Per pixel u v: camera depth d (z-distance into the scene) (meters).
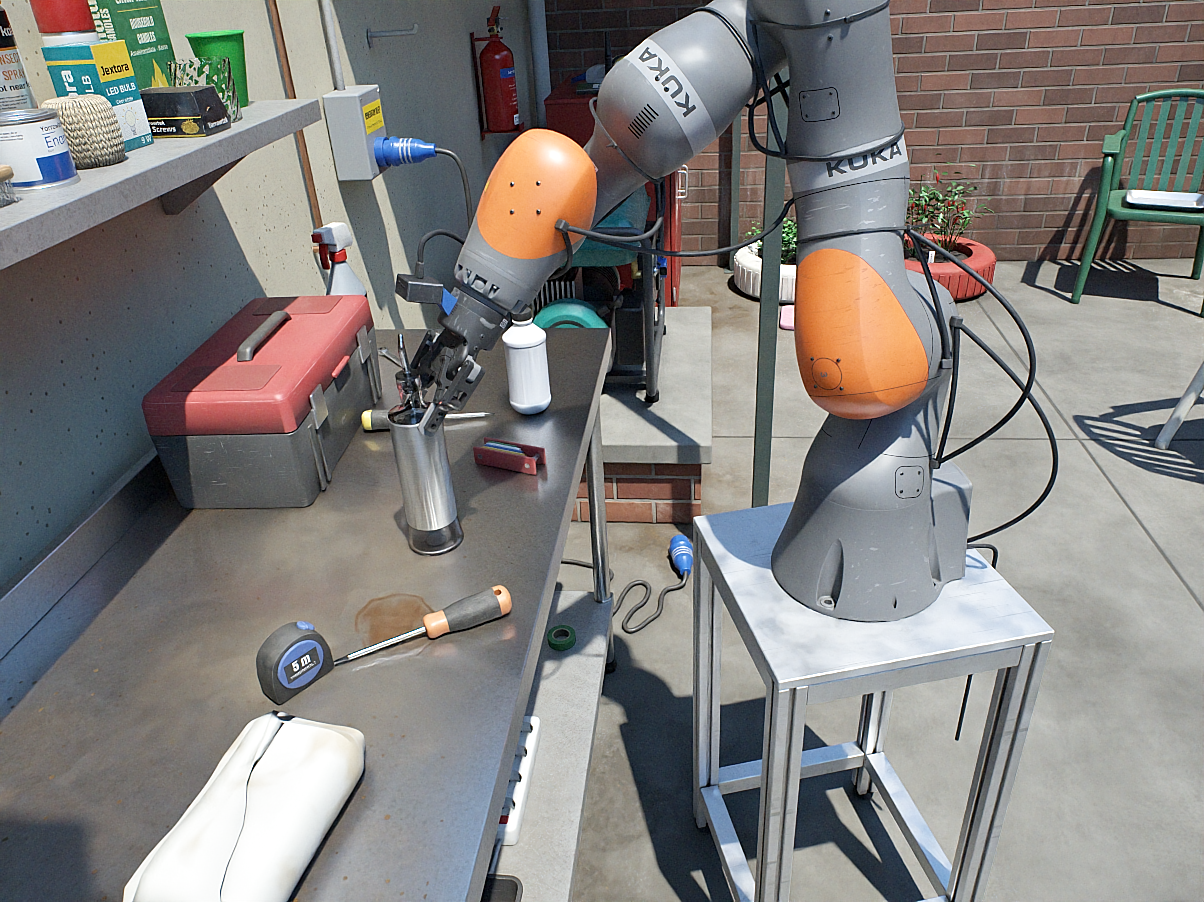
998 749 1.260
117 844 0.785
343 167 2.047
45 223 0.831
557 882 1.451
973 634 1.160
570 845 1.509
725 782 1.705
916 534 1.173
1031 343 0.980
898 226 1.012
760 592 1.257
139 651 1.006
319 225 1.913
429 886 0.734
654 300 2.870
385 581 1.095
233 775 0.763
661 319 3.219
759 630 1.188
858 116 0.972
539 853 1.499
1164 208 3.854
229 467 1.219
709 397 2.775
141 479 1.253
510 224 0.990
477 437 1.407
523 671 0.947
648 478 2.634
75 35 1.100
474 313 1.024
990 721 1.270
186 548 1.179
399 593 1.073
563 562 2.558
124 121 1.071
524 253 1.001
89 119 0.974
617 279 3.126
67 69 1.030
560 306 2.611
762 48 1.020
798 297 1.060
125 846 0.782
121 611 1.070
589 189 1.002
